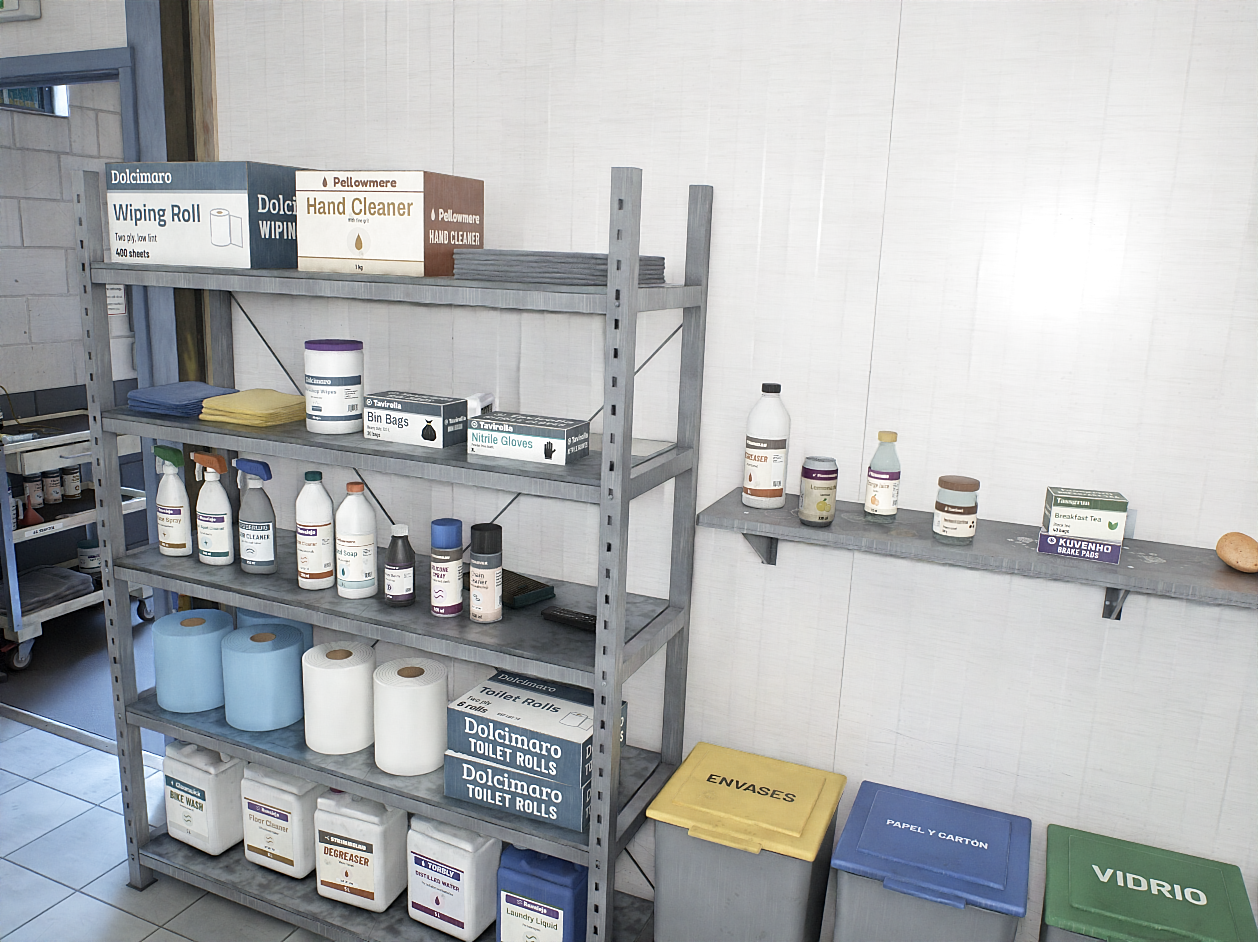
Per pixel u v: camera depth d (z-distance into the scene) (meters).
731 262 2.015
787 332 1.995
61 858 2.631
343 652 2.289
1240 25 1.592
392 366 2.404
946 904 1.670
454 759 2.050
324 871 2.315
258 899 2.344
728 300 2.033
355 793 2.145
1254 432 1.693
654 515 2.193
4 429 3.918
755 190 1.968
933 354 1.888
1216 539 1.749
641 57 2.012
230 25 2.415
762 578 2.117
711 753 2.117
